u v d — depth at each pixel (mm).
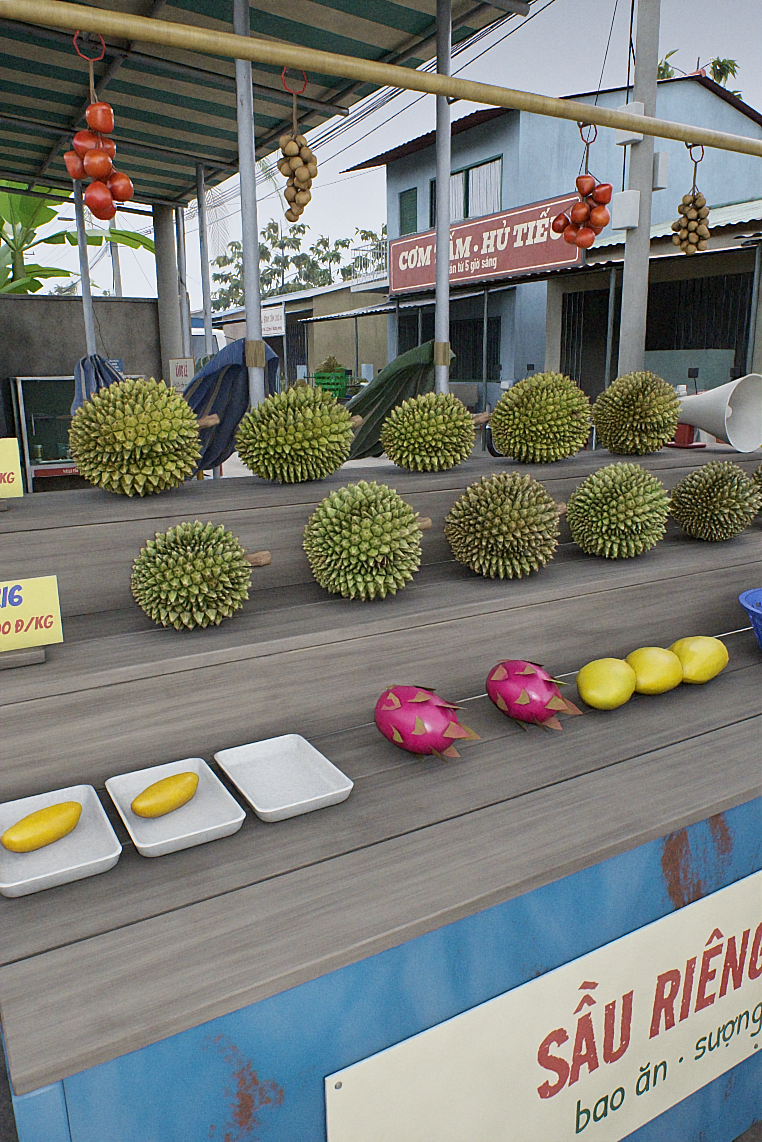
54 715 943
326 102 3803
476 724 1164
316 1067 730
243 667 1052
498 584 1330
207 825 902
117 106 4134
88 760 974
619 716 1183
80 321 6249
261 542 1300
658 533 1479
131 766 1003
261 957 705
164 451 1242
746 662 1395
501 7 2674
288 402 1384
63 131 4362
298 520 1325
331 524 1181
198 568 1059
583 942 885
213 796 959
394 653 1167
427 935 765
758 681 1307
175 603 1064
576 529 1480
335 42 3233
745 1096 1142
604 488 1434
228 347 2592
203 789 979
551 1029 881
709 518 1564
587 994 900
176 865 836
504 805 947
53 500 1266
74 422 1244
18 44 3422
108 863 816
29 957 711
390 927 741
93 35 3299
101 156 1192
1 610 972
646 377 1788
